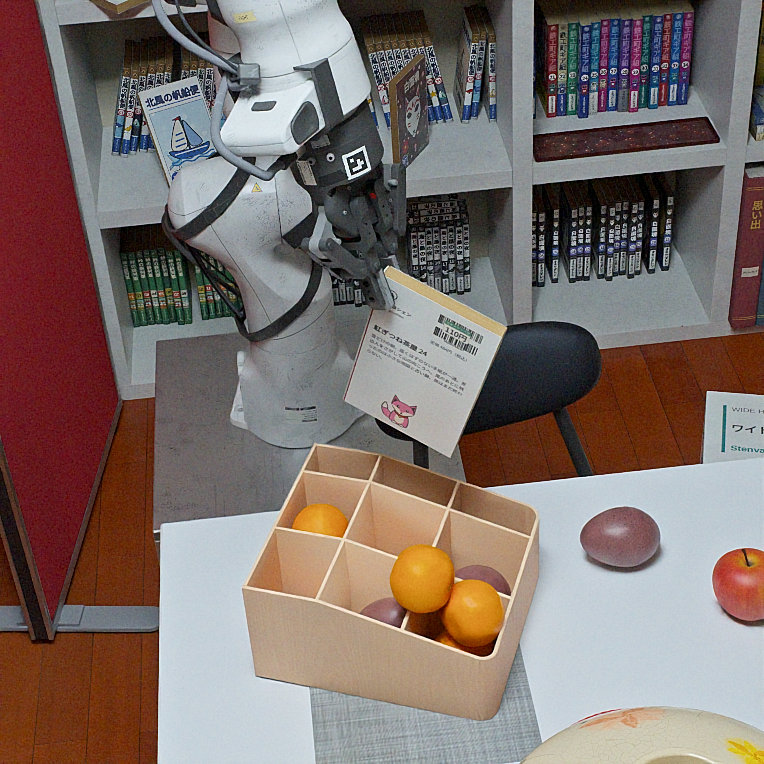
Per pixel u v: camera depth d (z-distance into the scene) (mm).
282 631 1390
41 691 2355
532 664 1438
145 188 2686
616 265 3039
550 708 1397
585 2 2747
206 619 1504
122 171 2734
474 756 1358
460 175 2664
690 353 2909
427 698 1389
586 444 2725
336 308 3023
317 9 1130
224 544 1583
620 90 2773
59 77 2473
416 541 1497
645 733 1100
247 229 1792
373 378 1364
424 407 1359
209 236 1798
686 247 3035
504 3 2557
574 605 1492
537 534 1472
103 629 2429
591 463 2686
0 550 2599
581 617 1480
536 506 1602
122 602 2490
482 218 3076
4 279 2187
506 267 2880
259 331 1893
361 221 1228
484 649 1388
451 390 1327
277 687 1433
